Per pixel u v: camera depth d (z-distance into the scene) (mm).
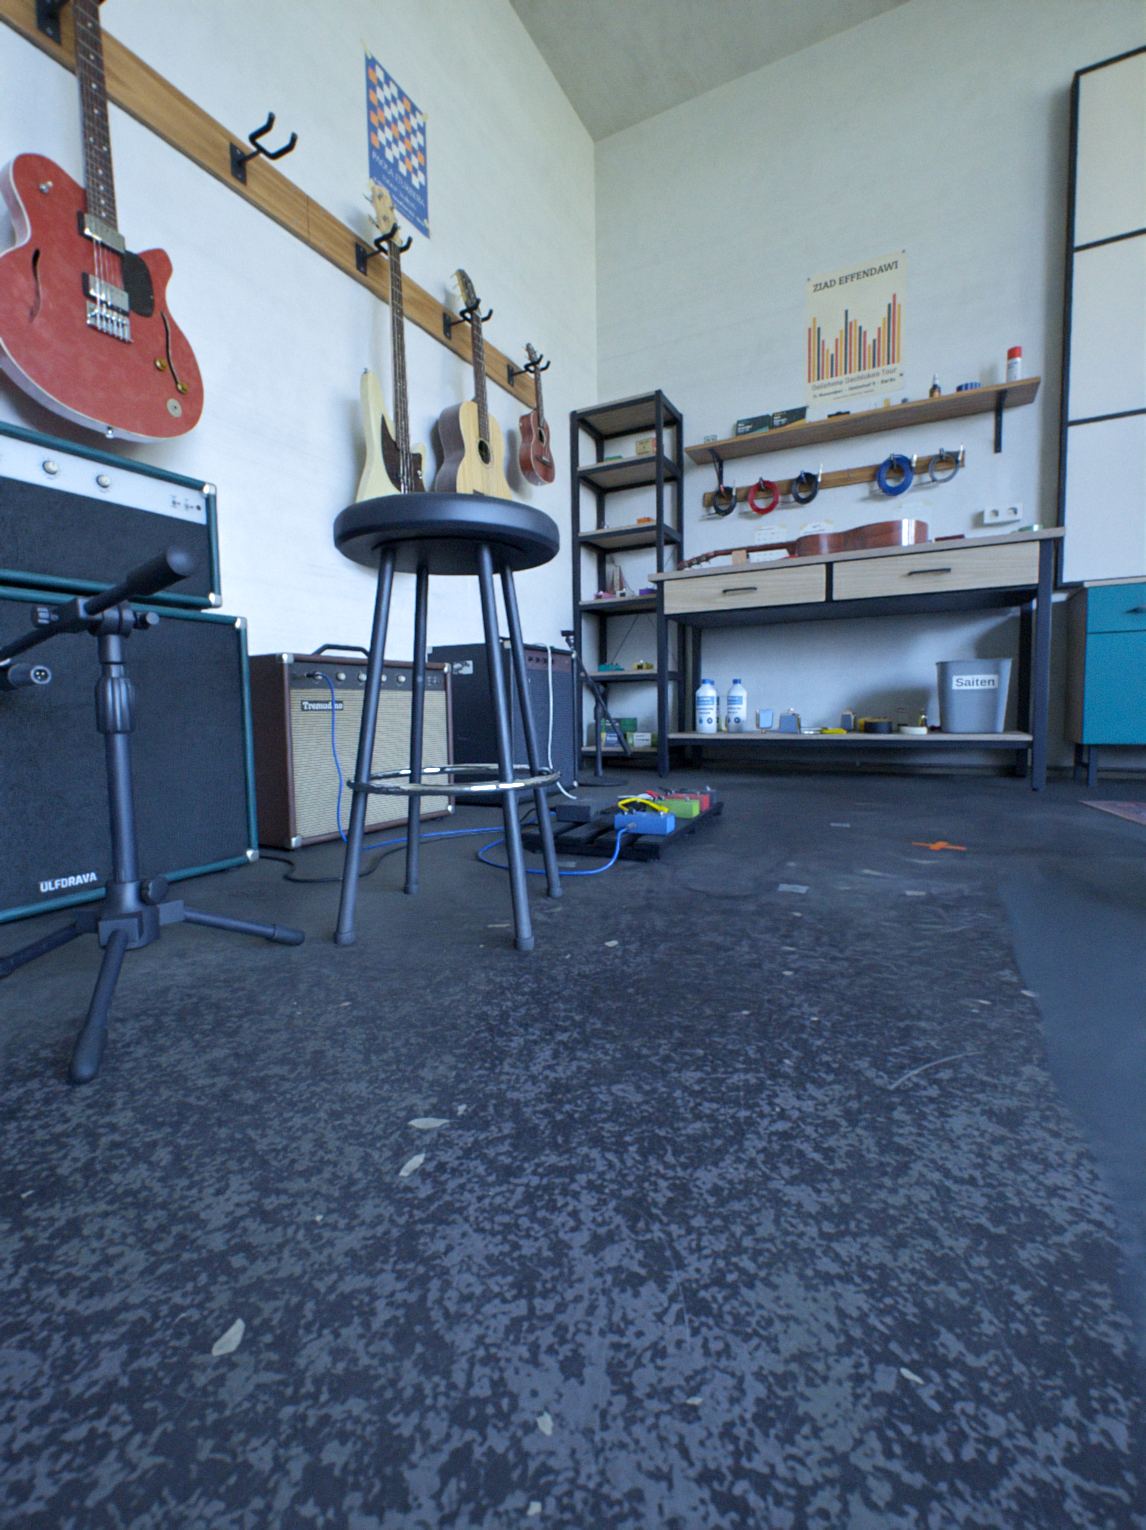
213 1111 548
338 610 2110
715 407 3397
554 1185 457
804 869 1321
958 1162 473
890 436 3045
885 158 2980
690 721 3569
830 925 984
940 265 2912
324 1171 475
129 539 1199
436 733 1941
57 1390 323
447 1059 624
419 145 2396
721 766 3497
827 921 1003
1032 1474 282
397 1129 521
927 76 2887
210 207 1716
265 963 871
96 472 1155
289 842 1527
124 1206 444
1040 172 2732
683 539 3496
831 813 1991
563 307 3338
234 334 1781
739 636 3420
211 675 1316
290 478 1944
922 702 3059
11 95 1346
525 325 3034
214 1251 406
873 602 2625
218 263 1738
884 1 2896
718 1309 361
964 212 2859
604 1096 561
